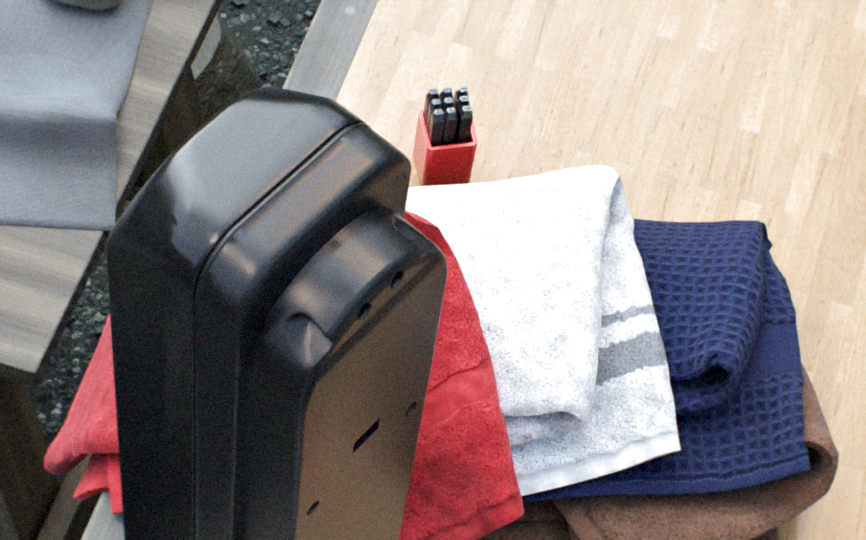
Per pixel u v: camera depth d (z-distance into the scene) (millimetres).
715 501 1024
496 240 1051
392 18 1202
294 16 2328
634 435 1012
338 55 1185
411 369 739
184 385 707
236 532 774
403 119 1164
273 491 729
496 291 1029
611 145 1168
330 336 657
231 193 652
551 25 1211
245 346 663
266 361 667
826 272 1136
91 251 1290
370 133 675
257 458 719
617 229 1055
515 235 1049
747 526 1014
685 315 1045
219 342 665
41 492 1676
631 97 1188
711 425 1033
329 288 659
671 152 1170
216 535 782
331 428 704
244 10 2326
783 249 1141
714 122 1184
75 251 1289
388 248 670
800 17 1232
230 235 645
